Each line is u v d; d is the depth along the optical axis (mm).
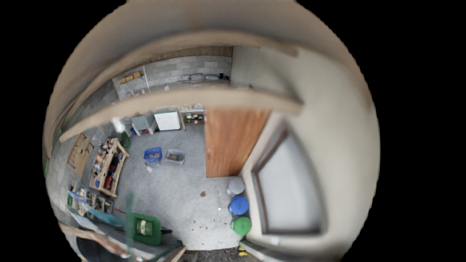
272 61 849
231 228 1847
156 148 2914
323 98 390
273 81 967
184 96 575
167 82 2675
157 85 2684
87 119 482
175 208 2200
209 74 2634
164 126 3451
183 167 2866
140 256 772
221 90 562
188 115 3588
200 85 556
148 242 1248
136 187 2390
